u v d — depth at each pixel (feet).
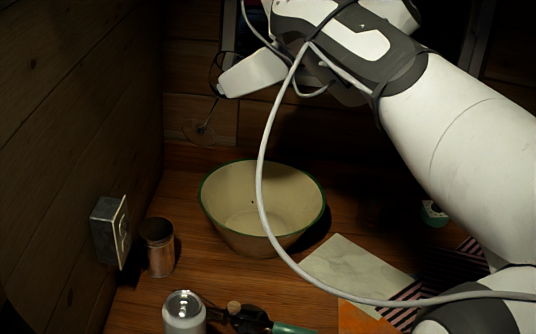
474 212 1.067
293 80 2.146
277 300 3.080
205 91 3.748
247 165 3.667
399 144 1.332
